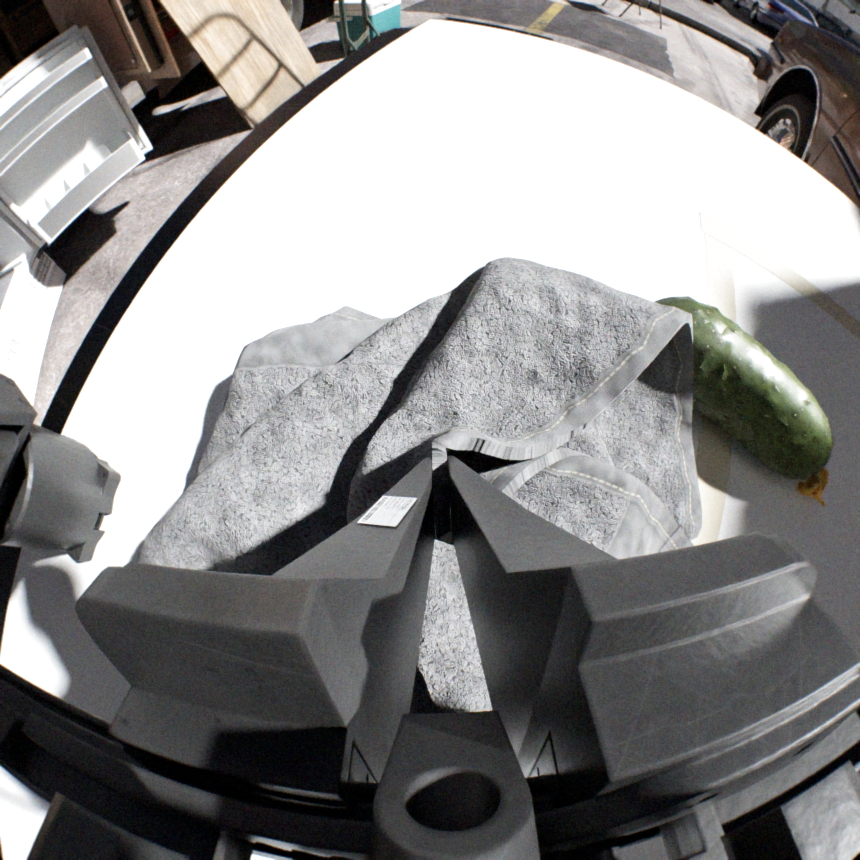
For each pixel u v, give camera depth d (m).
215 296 0.199
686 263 0.211
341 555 0.057
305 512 0.130
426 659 0.104
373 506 0.074
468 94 0.267
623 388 0.125
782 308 0.205
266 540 0.121
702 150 0.262
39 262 0.946
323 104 0.263
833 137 0.543
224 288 0.201
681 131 0.270
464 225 0.213
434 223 0.214
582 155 0.242
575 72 0.297
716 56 2.139
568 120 0.259
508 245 0.209
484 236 0.211
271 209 0.220
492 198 0.222
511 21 1.863
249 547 0.118
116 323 0.199
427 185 0.225
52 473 0.121
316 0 2.151
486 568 0.061
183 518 0.119
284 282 0.201
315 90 0.278
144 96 1.045
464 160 0.234
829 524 0.159
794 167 0.281
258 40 1.125
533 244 0.210
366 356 0.141
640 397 0.157
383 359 0.142
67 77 0.571
